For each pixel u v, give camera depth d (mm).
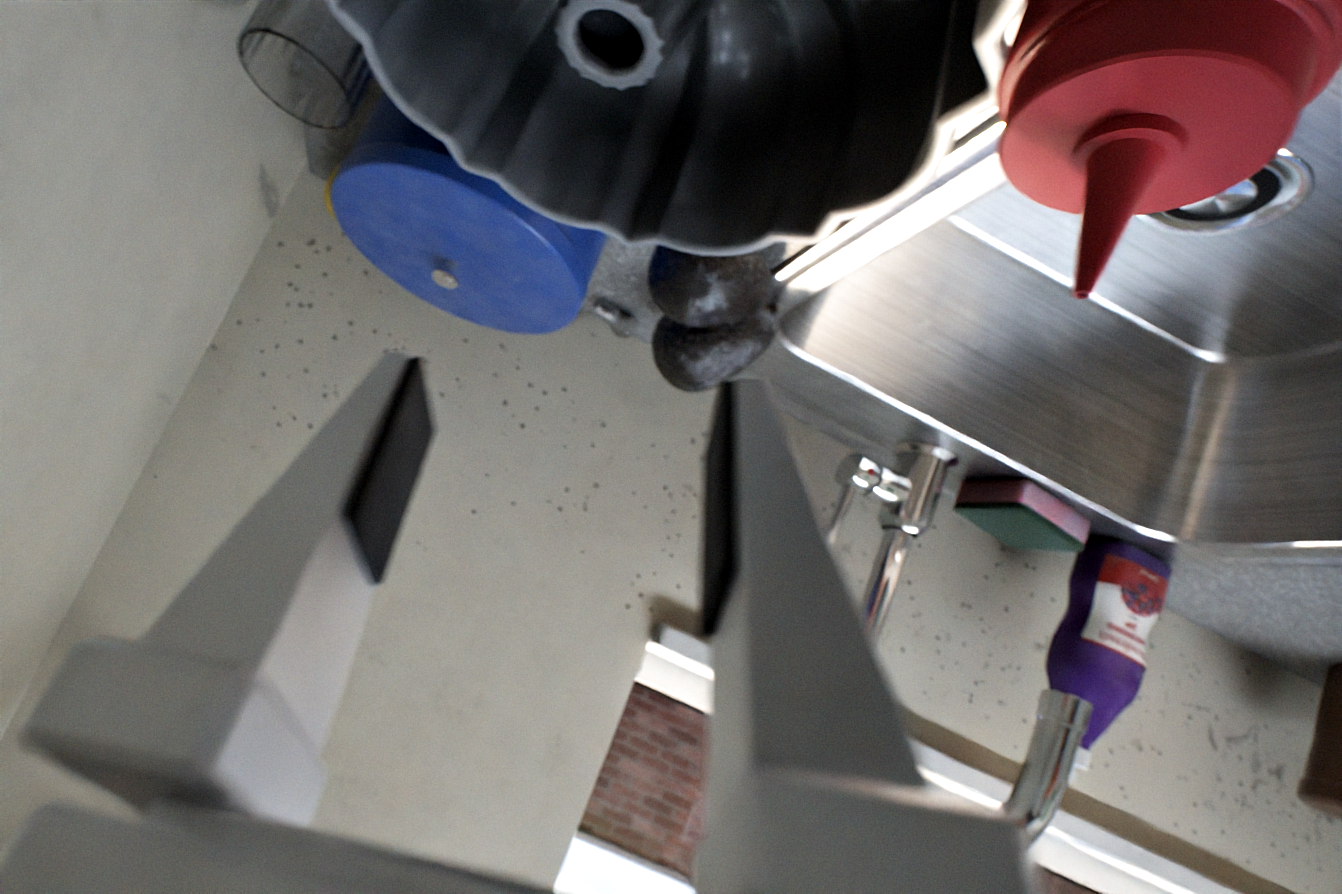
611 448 702
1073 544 642
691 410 720
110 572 619
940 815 56
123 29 338
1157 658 774
